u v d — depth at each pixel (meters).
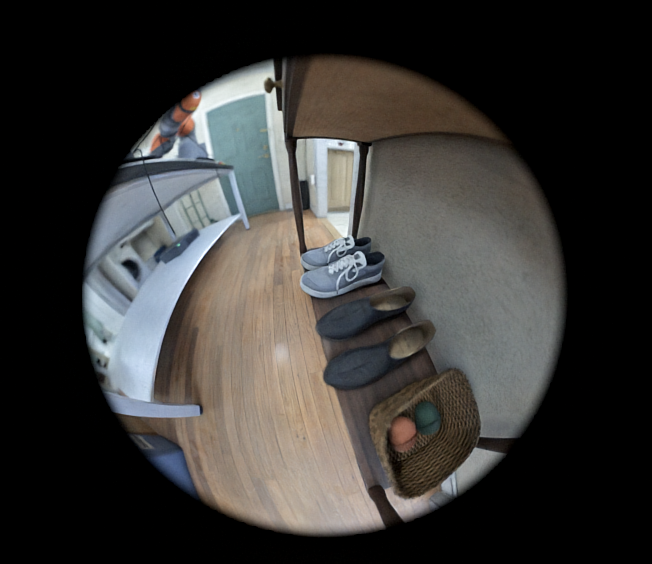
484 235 0.097
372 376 0.211
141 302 0.313
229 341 0.467
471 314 0.155
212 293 0.653
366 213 0.464
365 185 0.391
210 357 0.406
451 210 0.145
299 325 0.531
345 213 1.529
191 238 0.747
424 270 0.276
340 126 0.128
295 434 0.259
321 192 1.118
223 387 0.334
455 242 0.166
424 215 0.219
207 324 0.512
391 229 0.358
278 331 0.511
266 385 0.368
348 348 0.290
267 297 0.627
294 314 0.565
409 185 0.216
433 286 0.256
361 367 0.221
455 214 0.141
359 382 0.211
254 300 0.616
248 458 0.161
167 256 0.561
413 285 0.329
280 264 0.799
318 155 0.776
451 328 0.209
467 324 0.165
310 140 0.757
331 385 0.219
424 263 0.270
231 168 0.634
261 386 0.364
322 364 0.428
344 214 1.494
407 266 0.337
